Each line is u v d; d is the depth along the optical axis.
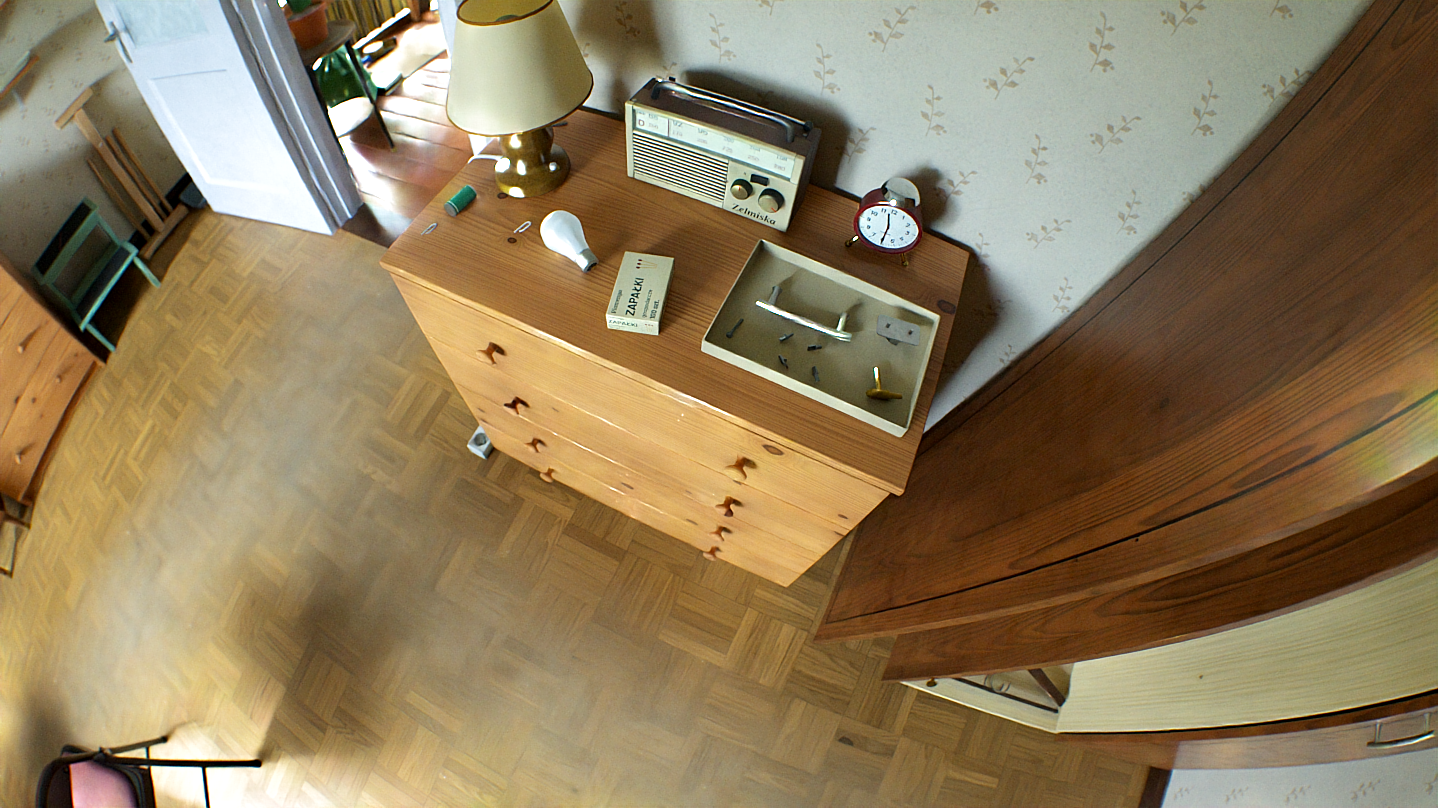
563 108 0.689
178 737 1.002
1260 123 0.454
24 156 0.896
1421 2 0.135
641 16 0.758
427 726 1.176
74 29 0.849
